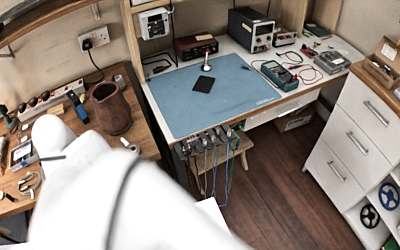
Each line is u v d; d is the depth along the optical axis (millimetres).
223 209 1372
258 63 1084
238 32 1157
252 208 1369
